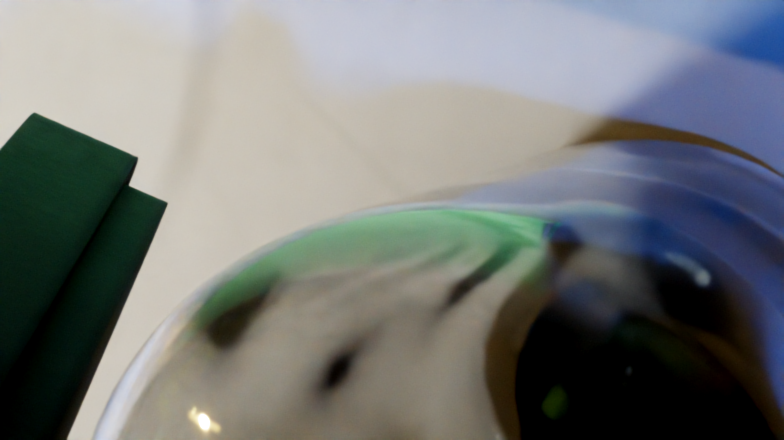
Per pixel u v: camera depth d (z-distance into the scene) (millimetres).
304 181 166
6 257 65
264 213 168
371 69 162
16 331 60
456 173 160
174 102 170
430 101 160
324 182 165
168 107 171
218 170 169
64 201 72
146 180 172
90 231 71
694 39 151
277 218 167
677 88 152
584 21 154
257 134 167
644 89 153
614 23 153
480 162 159
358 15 162
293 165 166
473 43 158
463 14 159
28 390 59
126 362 174
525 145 157
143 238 76
